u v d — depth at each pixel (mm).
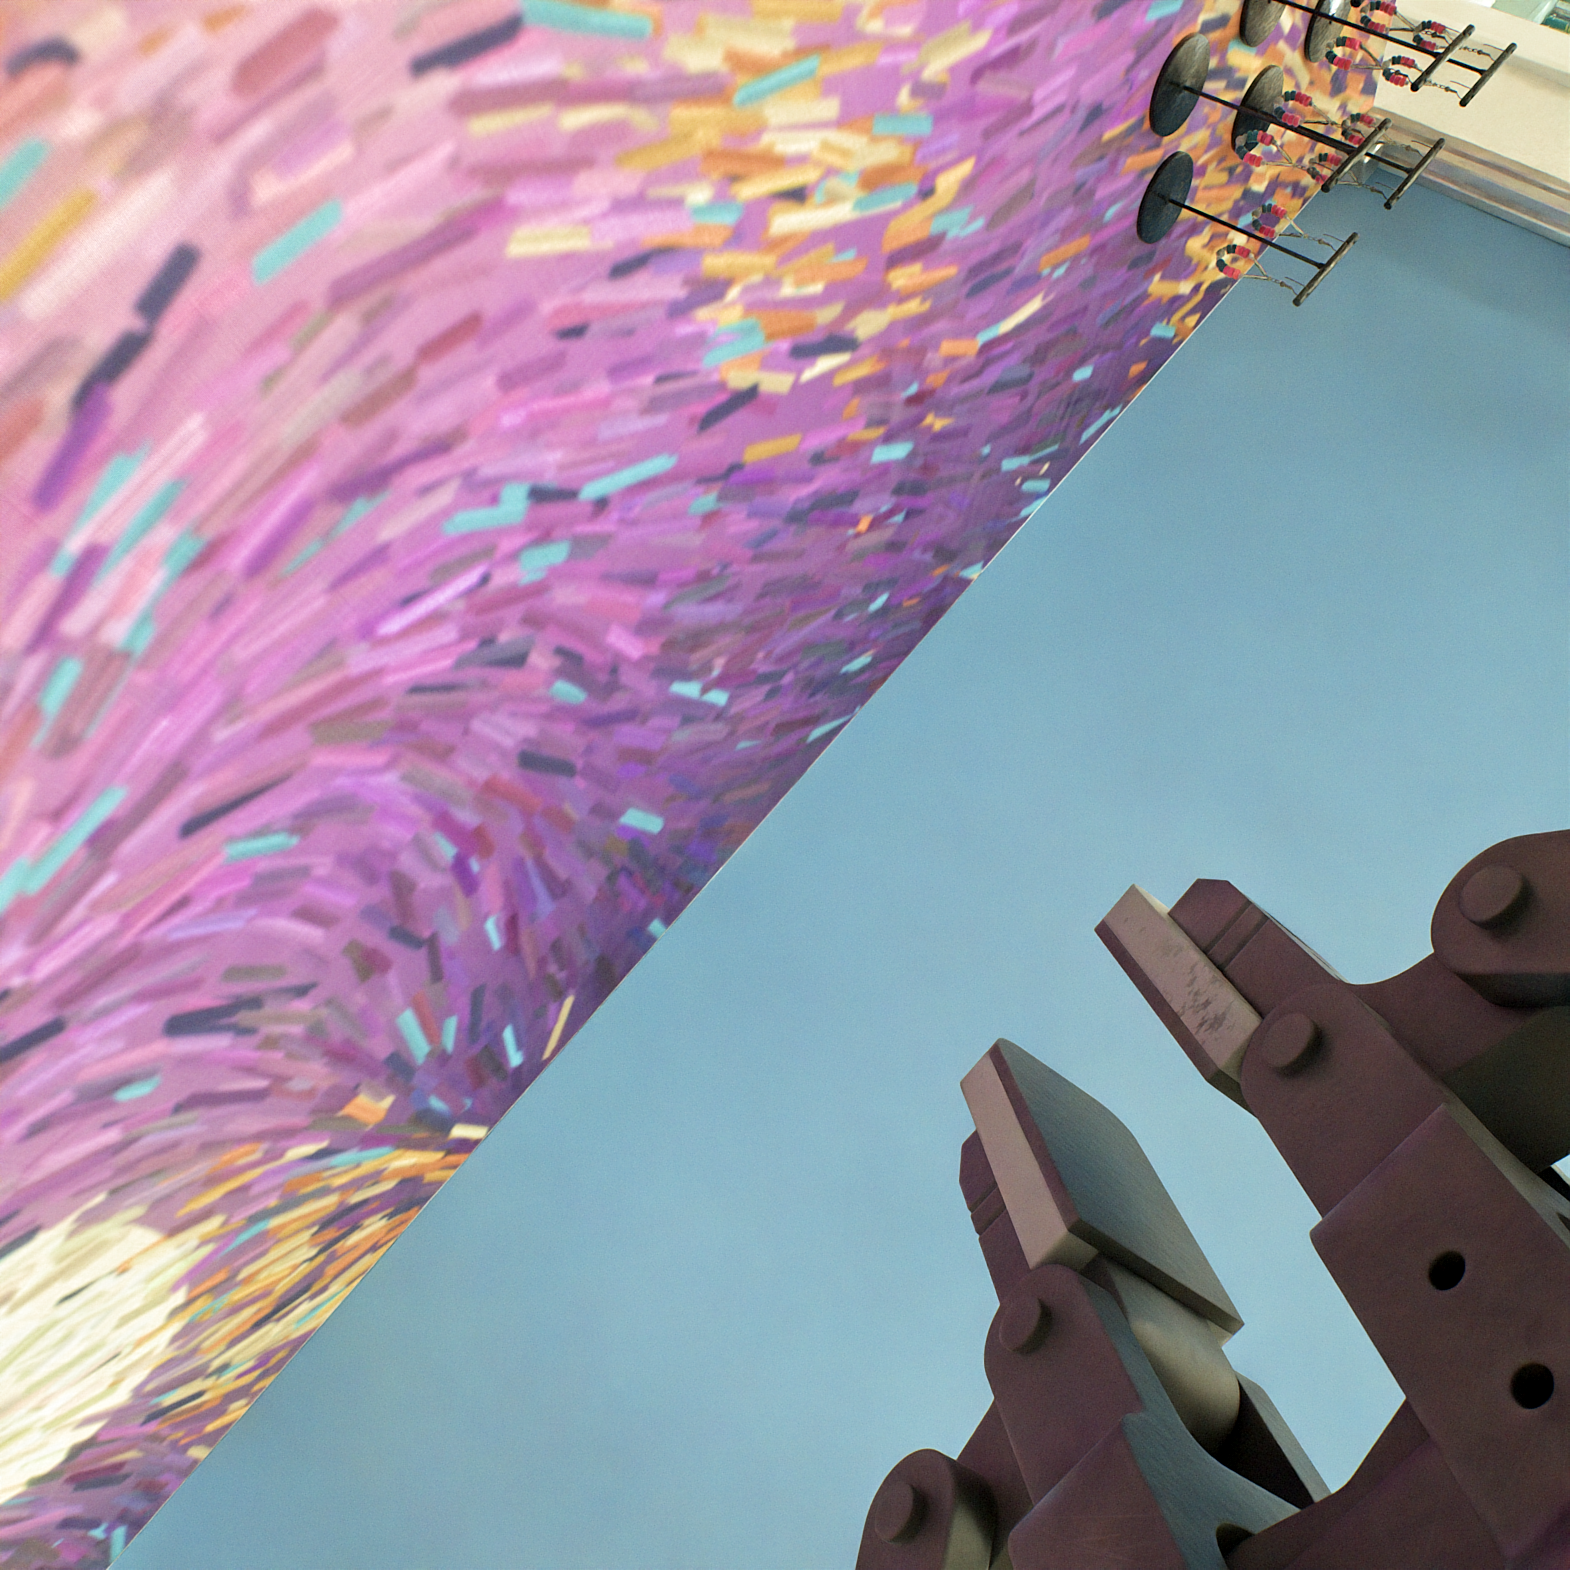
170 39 302
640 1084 797
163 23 299
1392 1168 77
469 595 511
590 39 397
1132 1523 77
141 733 423
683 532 597
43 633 373
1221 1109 720
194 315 352
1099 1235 111
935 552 814
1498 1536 57
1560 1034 87
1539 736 761
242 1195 630
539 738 605
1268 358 908
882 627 818
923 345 660
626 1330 741
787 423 609
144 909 470
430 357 426
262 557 421
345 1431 750
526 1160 793
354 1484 736
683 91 439
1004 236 657
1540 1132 92
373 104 355
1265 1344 668
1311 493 858
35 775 399
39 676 380
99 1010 481
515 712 579
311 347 388
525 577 531
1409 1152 76
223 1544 737
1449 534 825
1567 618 786
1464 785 760
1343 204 949
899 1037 775
